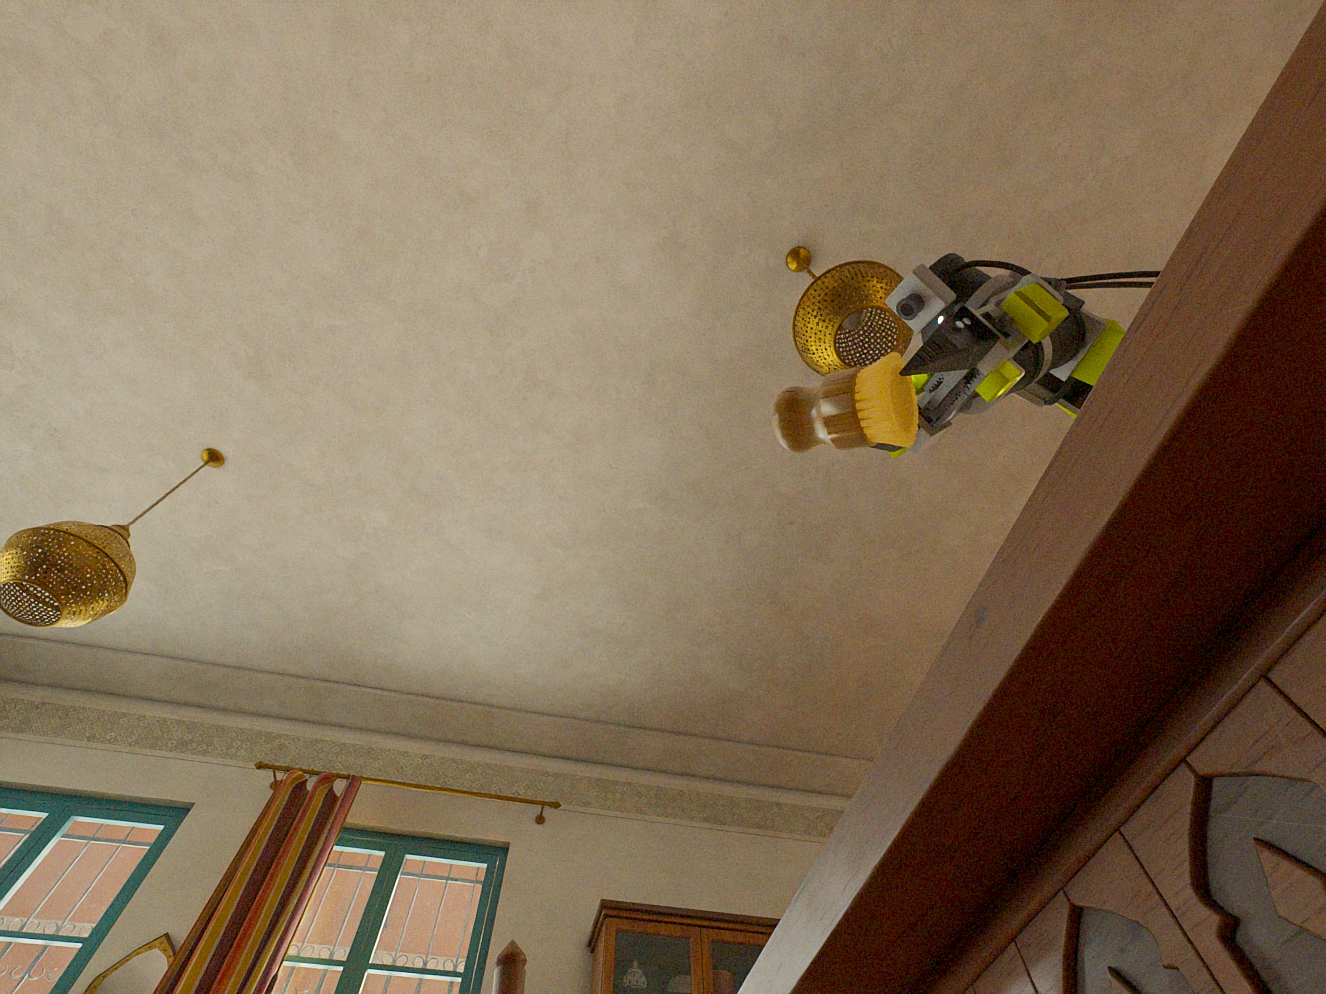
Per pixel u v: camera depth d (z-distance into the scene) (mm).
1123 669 221
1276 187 160
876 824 283
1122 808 230
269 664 3291
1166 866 211
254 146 2143
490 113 2105
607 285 2381
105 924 2600
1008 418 2660
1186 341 177
